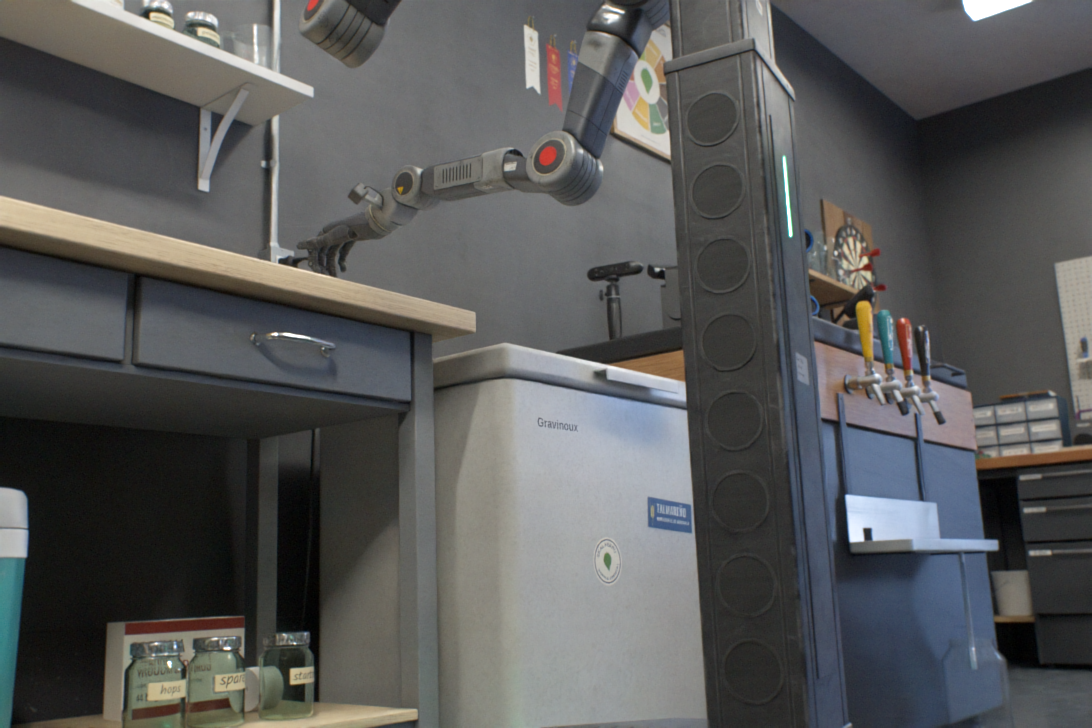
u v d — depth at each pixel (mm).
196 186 2136
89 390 1496
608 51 1584
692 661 2129
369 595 1973
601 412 2022
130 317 1407
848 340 2633
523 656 1751
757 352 1144
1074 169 5125
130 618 1890
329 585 2050
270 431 1941
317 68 2436
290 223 2306
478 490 1829
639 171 3442
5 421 1776
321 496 2102
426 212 2641
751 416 1136
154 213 2053
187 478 2020
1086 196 5075
